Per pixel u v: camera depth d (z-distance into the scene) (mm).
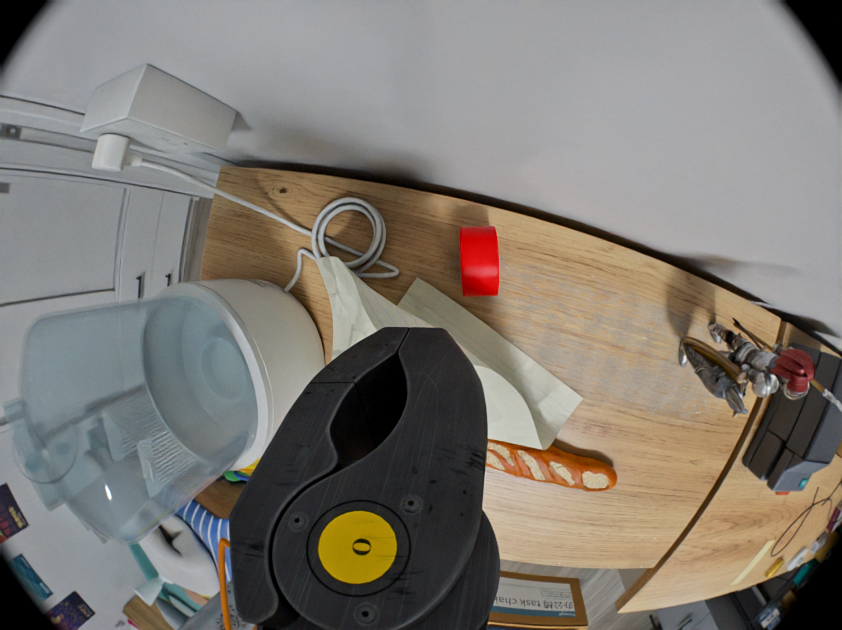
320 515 64
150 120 115
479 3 61
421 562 53
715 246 182
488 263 236
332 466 76
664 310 265
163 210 1057
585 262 276
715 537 270
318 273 327
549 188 223
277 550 56
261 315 250
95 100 105
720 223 140
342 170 343
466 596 54
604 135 115
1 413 383
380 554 55
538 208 299
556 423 292
